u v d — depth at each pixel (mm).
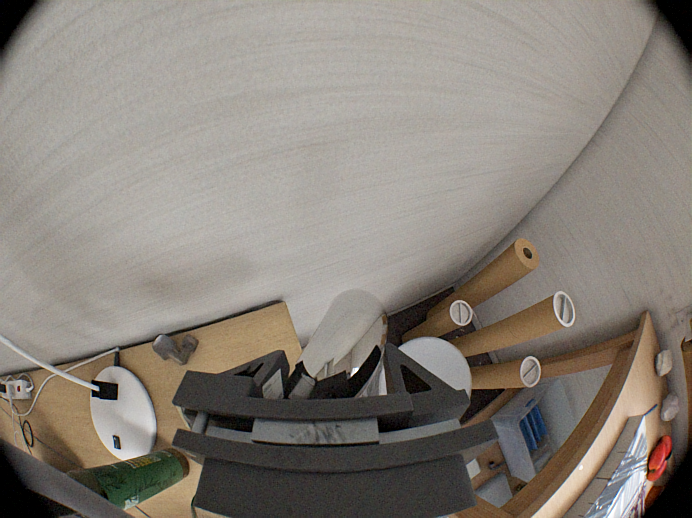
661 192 198
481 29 111
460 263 817
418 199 303
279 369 106
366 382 110
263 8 74
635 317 313
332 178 211
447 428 58
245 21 77
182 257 210
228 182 166
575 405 515
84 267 143
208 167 146
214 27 72
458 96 171
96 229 126
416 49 122
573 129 289
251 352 344
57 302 145
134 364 295
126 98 76
